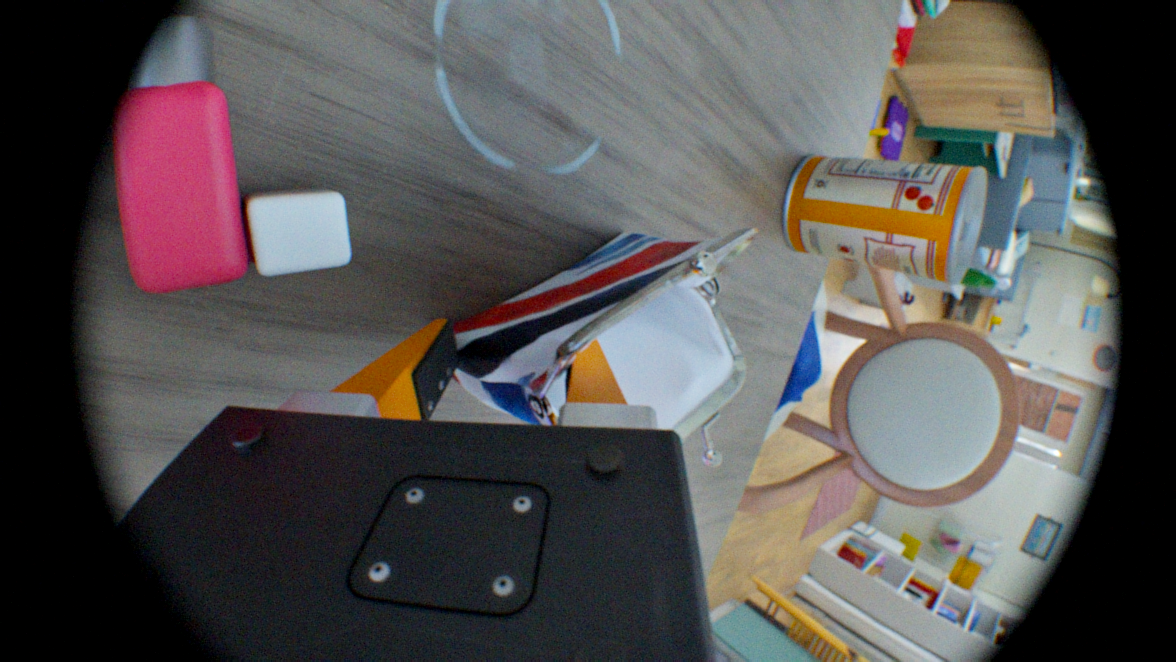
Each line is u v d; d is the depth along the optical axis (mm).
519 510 66
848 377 1062
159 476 67
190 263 97
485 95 160
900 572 3752
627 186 215
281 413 84
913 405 966
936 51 1869
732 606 2603
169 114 86
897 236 258
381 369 122
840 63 314
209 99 91
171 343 118
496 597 55
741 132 259
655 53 203
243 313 130
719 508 379
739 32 236
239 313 129
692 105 228
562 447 78
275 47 116
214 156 95
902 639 3017
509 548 61
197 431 128
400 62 139
